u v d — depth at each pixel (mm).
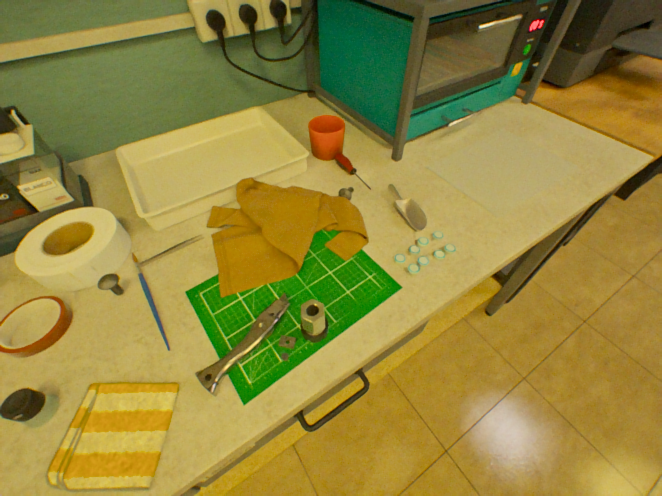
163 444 379
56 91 667
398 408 1172
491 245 576
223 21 695
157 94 774
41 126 691
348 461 1068
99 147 779
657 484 1018
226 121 807
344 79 831
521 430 1121
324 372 432
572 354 1296
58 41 609
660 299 1457
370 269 540
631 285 1508
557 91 978
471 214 629
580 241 1691
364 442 1103
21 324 485
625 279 1531
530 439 1103
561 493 1006
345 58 789
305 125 862
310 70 903
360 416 1156
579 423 1133
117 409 396
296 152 732
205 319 483
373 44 686
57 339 465
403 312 490
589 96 954
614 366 1262
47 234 535
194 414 400
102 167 747
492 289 1296
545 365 1268
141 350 456
